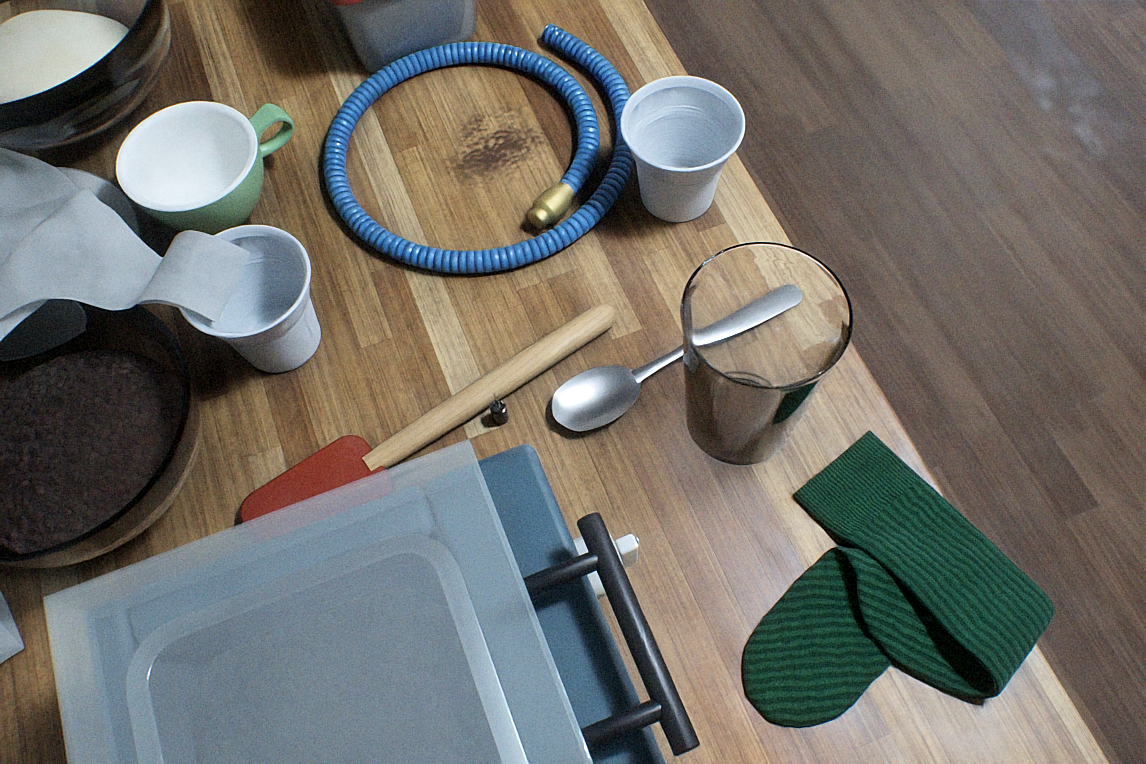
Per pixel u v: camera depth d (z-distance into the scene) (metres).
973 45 1.990
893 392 1.642
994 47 1.986
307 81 0.766
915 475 0.599
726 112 0.654
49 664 0.566
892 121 1.906
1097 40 1.987
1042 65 1.961
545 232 0.694
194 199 0.707
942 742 0.533
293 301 0.664
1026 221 1.791
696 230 0.691
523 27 0.786
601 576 0.434
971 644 0.534
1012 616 0.546
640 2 0.795
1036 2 2.040
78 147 0.742
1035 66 1.960
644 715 0.406
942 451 1.591
